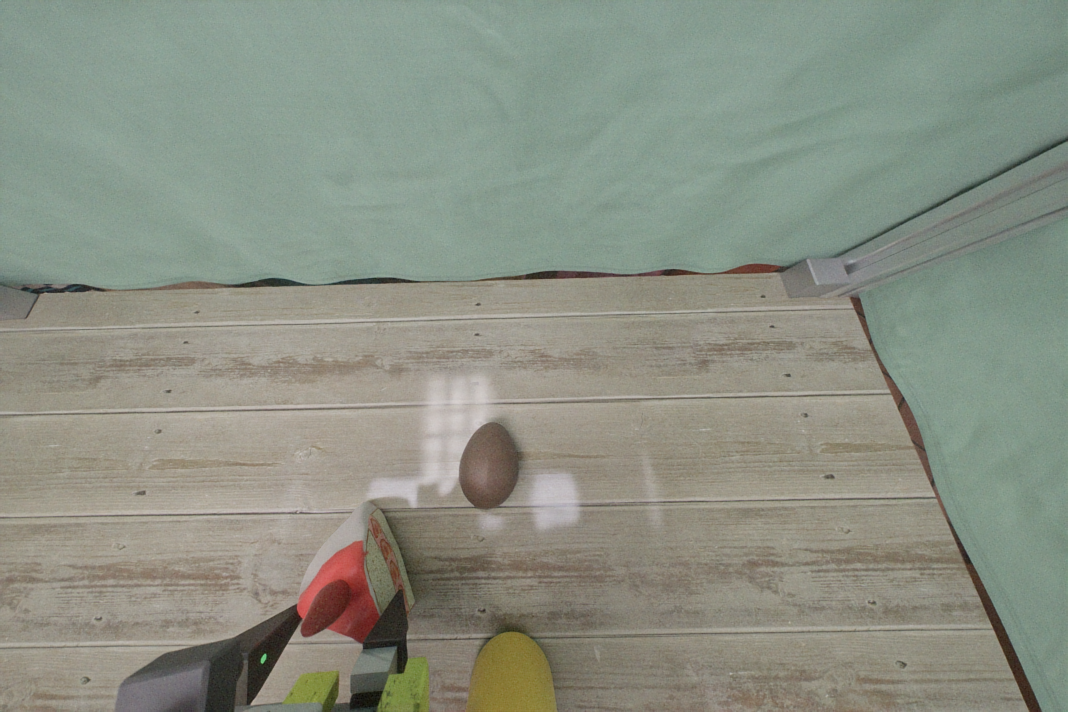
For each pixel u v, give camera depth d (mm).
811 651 241
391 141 179
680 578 258
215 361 328
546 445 294
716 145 189
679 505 276
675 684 235
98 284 347
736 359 319
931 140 195
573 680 237
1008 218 210
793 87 155
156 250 289
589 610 251
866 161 204
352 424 304
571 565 262
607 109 173
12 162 190
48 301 355
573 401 308
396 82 147
